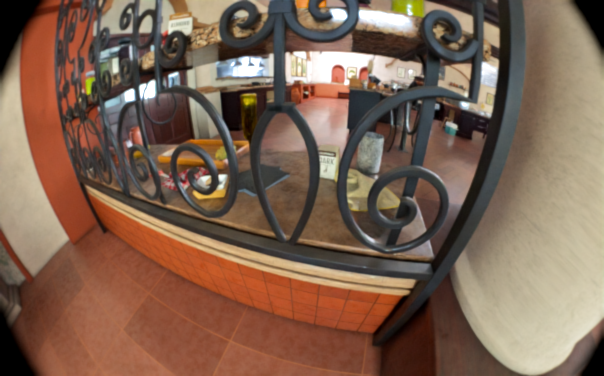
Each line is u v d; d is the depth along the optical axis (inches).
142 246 39.59
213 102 131.51
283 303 30.55
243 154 39.70
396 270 16.75
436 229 13.85
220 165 33.55
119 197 25.70
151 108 89.38
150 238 34.39
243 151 39.48
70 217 36.51
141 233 35.19
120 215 35.69
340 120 193.93
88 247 38.94
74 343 12.98
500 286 11.83
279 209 24.18
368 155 31.51
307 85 337.38
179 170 33.79
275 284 27.61
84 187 37.12
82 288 26.31
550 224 7.22
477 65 7.34
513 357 7.13
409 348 17.96
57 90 18.60
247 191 27.40
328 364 25.70
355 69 389.17
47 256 25.88
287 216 23.06
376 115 11.07
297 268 22.79
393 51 14.44
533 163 9.27
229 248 24.56
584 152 3.55
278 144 121.28
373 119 11.24
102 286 29.90
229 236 20.35
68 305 19.66
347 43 14.14
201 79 118.22
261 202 16.80
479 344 11.20
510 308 9.89
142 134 18.37
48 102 19.34
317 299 27.13
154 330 26.09
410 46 11.18
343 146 120.52
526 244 9.65
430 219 29.91
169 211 23.42
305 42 14.75
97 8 7.75
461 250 13.64
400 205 15.11
